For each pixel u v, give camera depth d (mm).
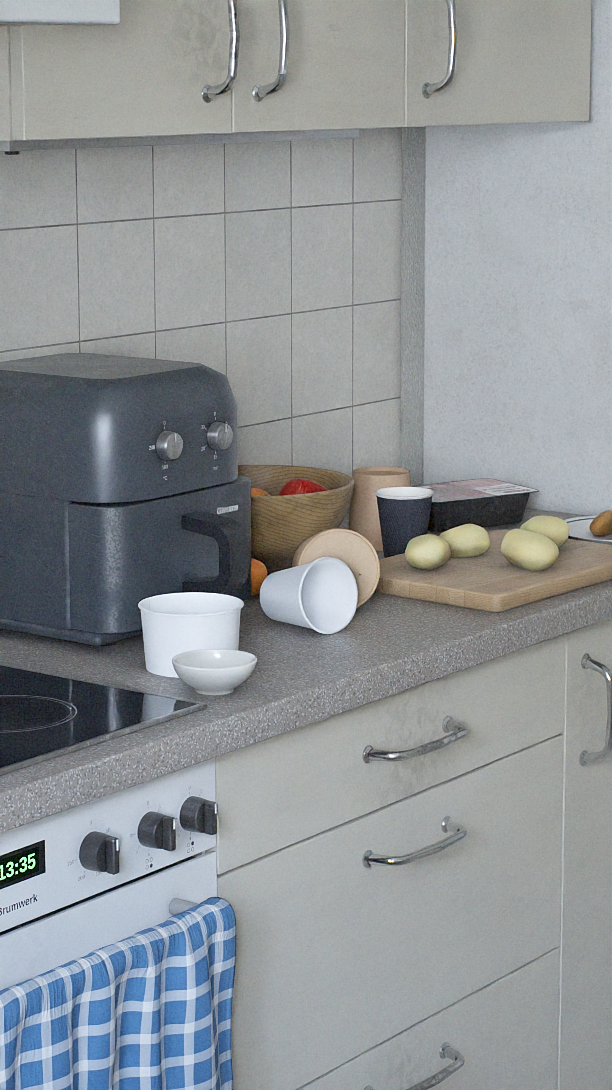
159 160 3231
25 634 2838
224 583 2757
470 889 2954
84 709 2486
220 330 3374
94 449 2701
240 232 3385
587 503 3587
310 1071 2724
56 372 2784
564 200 3531
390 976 2833
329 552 2937
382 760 2735
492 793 2970
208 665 2610
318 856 2689
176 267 3283
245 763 2563
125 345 3218
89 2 2402
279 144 3432
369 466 3697
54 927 2345
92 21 2409
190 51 2747
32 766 2301
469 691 2901
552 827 3097
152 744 2381
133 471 2714
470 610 2958
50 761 2317
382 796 2778
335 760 2695
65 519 2735
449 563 3129
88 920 2384
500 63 3258
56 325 3107
